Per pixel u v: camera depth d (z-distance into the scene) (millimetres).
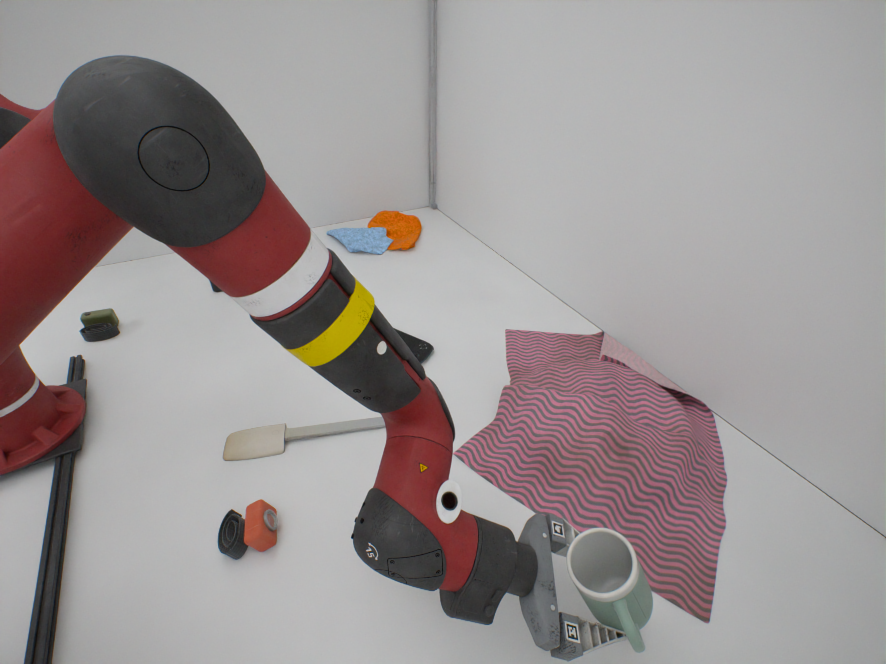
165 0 1111
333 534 707
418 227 1576
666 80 833
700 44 767
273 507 716
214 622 608
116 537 696
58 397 870
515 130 1236
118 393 934
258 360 1027
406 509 477
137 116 269
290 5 1234
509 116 1241
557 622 501
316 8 1265
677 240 902
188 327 1117
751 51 706
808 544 719
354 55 1373
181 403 917
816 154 670
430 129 1602
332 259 398
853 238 660
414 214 1718
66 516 713
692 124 814
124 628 600
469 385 981
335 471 798
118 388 945
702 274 876
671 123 847
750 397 862
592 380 882
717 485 795
